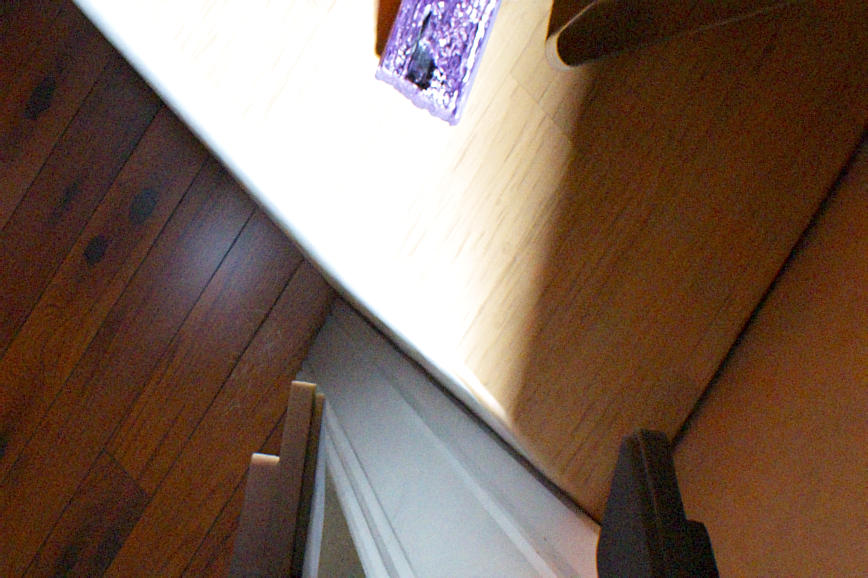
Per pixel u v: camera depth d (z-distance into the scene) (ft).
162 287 3.611
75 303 3.601
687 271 1.140
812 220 1.160
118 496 3.619
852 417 0.909
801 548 0.872
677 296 1.140
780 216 1.143
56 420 3.606
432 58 1.071
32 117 3.584
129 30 1.514
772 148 1.141
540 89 1.130
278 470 0.502
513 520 1.304
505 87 1.129
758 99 1.139
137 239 3.605
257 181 1.853
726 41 1.137
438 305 1.131
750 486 0.985
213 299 3.618
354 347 2.853
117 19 1.573
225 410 3.627
